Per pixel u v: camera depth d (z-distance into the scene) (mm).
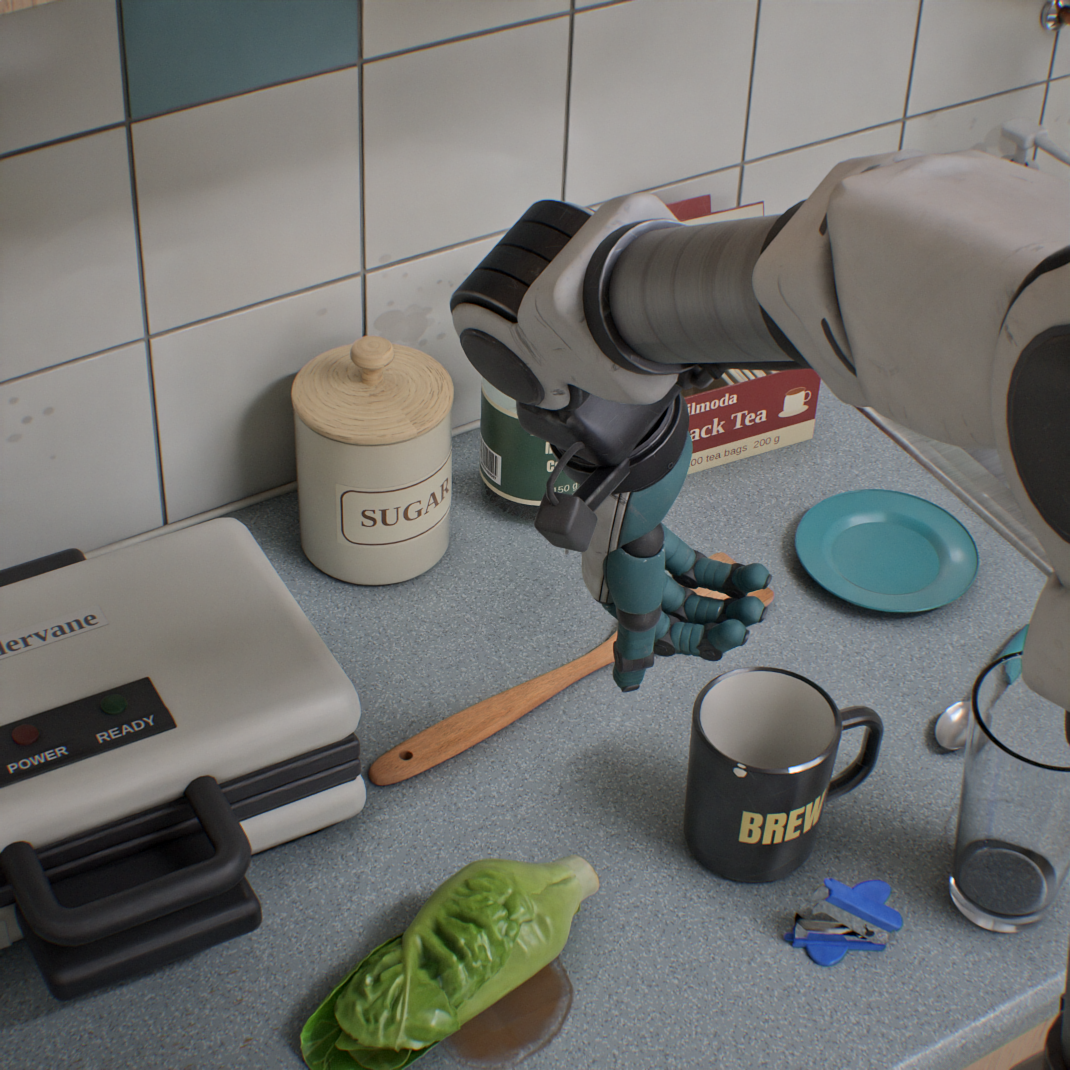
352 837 1157
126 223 1200
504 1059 1043
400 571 1314
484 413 1340
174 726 1062
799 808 1101
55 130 1137
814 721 1136
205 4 1141
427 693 1248
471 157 1312
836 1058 1049
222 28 1157
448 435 1285
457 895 1062
